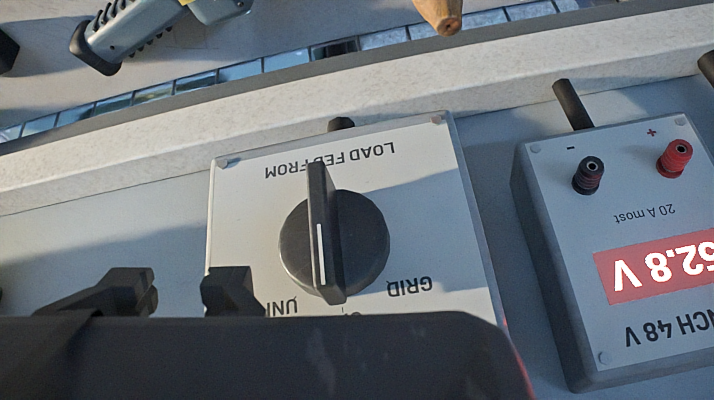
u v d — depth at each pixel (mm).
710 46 306
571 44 323
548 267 250
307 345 111
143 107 417
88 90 424
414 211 231
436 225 226
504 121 343
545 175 261
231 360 106
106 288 153
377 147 253
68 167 356
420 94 325
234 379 100
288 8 378
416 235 225
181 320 121
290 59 684
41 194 370
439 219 227
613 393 244
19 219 387
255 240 240
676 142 235
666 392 239
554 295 246
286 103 343
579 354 217
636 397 241
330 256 190
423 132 253
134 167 356
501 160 328
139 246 349
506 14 454
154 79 425
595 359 210
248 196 253
